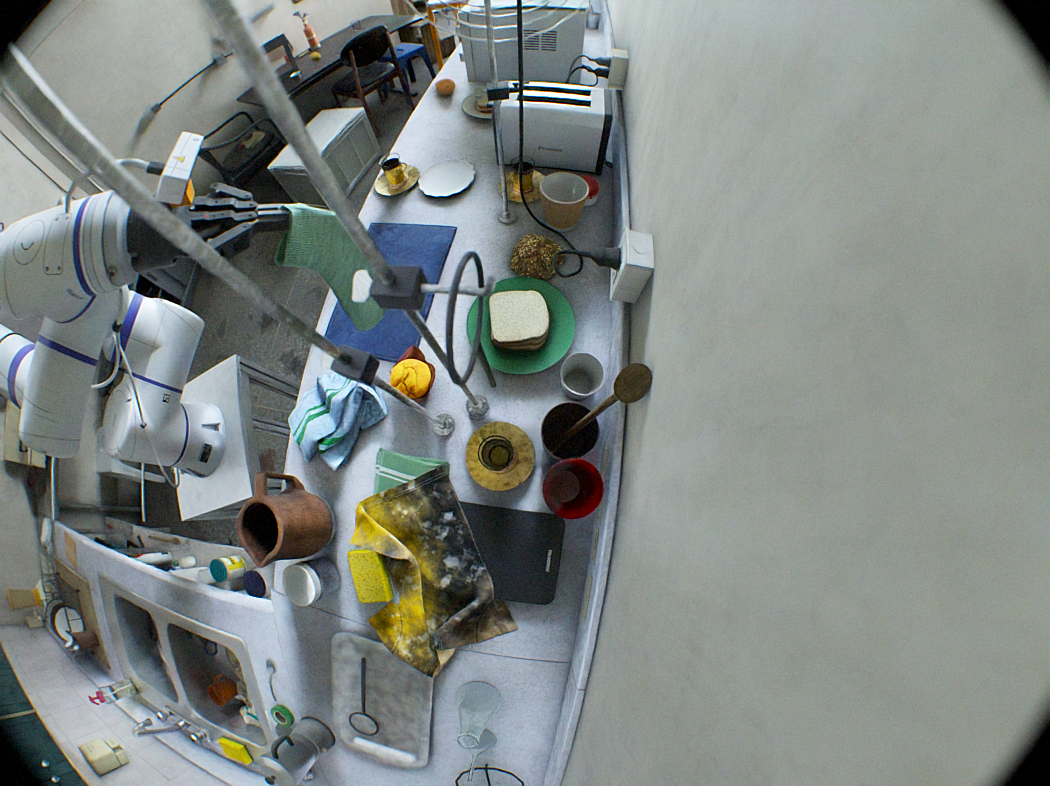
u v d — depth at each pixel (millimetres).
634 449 482
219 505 636
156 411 470
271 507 452
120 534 1071
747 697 124
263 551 457
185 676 503
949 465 57
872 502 93
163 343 475
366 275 239
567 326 676
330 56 1424
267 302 173
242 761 394
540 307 658
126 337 396
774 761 78
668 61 348
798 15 85
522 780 462
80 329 176
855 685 64
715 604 196
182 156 155
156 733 277
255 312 1745
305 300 1744
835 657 82
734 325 236
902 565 68
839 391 123
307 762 364
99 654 434
